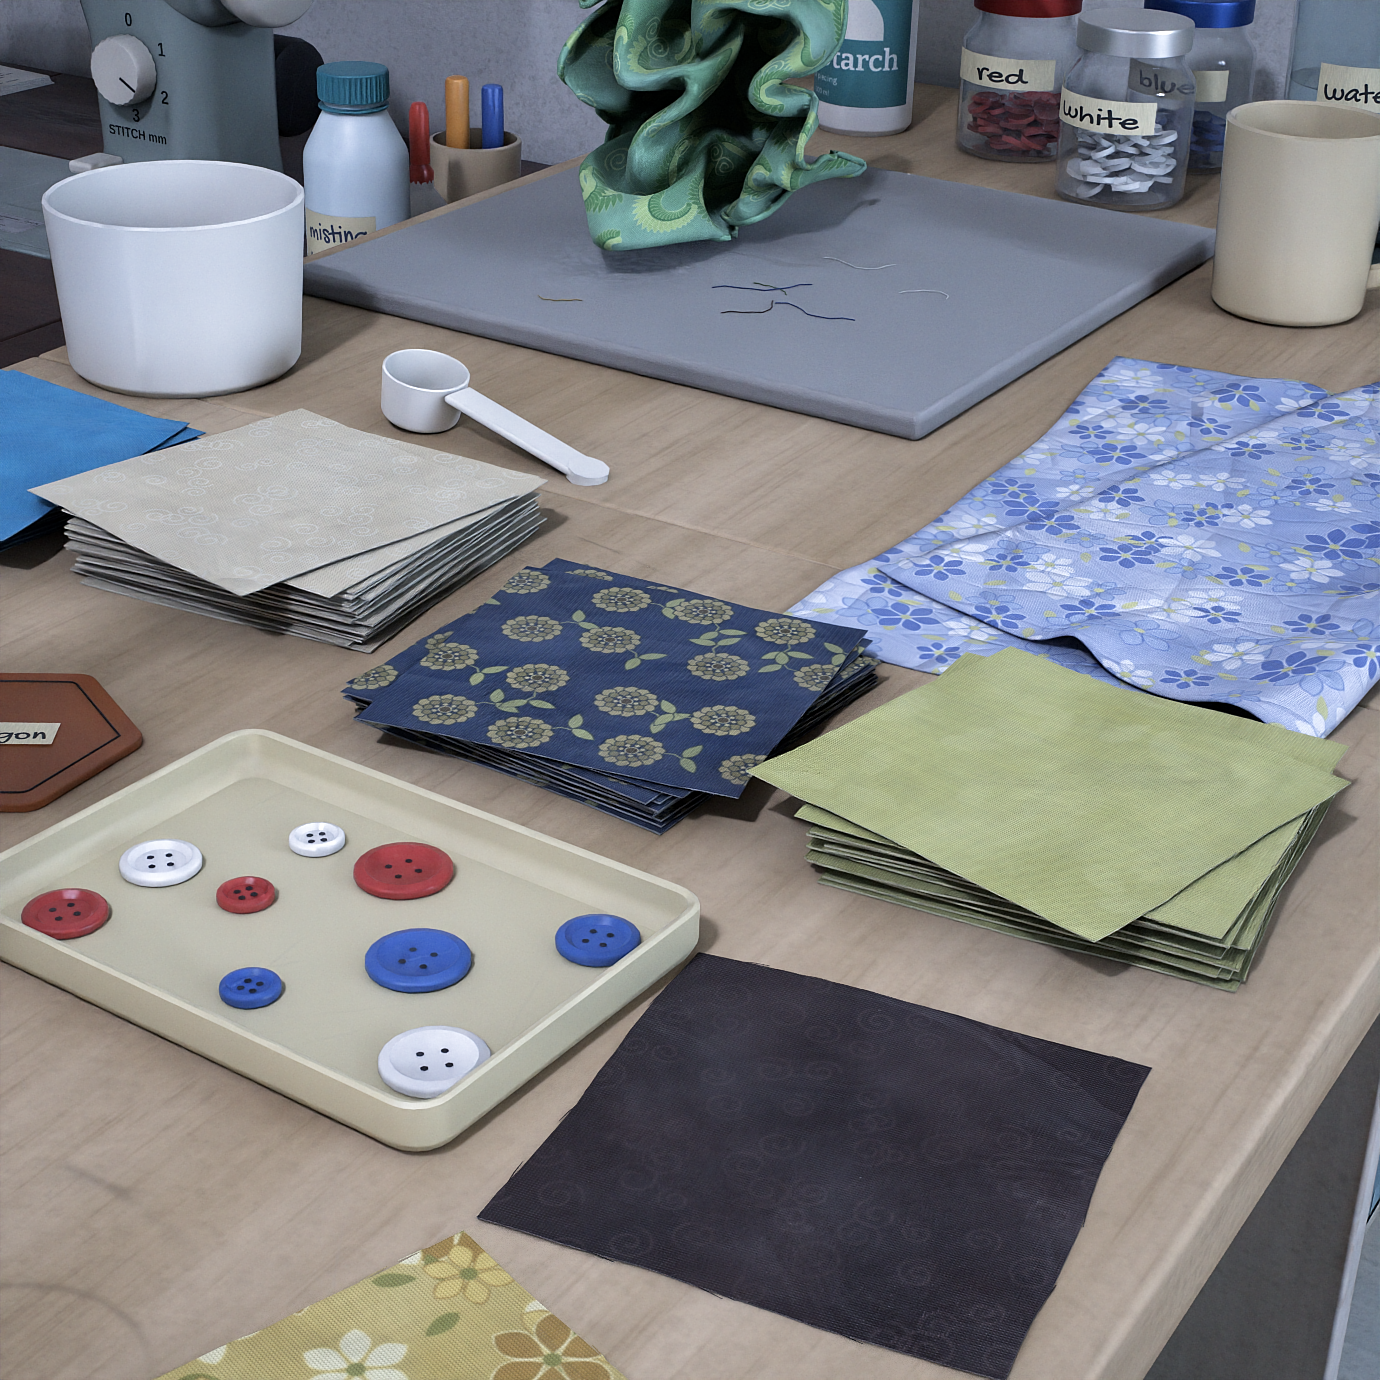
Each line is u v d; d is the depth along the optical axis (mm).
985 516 925
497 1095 582
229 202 1080
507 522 885
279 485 877
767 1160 571
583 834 706
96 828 684
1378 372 1087
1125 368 1082
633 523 914
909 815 680
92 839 683
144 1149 571
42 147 1771
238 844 689
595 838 705
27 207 1629
